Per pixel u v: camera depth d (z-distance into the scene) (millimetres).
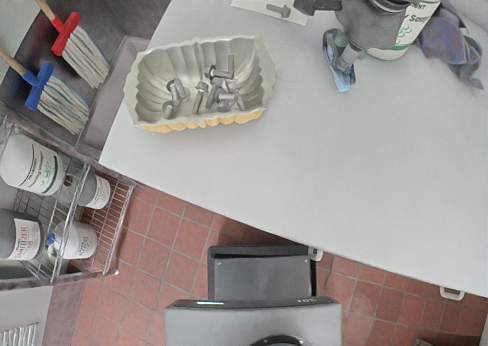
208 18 534
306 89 490
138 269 1309
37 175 719
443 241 419
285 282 1035
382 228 431
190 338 400
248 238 1328
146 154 474
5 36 629
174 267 1307
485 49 510
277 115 481
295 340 393
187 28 530
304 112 479
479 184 437
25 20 689
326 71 497
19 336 783
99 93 1245
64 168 1151
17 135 671
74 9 903
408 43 443
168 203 1378
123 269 1310
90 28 1041
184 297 1274
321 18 526
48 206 1085
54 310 1032
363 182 450
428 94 483
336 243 430
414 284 1233
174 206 1374
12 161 621
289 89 491
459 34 415
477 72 494
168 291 1282
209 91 491
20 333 787
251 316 406
